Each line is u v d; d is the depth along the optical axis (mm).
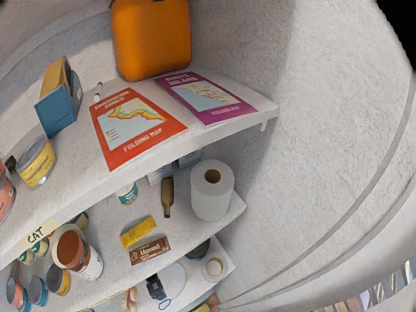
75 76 266
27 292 254
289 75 188
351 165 143
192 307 1252
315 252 221
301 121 208
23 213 121
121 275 349
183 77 302
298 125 217
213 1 217
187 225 426
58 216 127
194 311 1260
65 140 200
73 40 238
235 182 471
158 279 631
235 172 452
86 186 139
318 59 127
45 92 170
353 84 93
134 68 281
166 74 340
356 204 137
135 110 216
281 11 127
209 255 694
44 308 258
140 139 170
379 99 60
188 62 335
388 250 53
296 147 239
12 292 191
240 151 396
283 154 274
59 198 132
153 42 256
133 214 449
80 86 312
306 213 262
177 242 399
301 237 291
